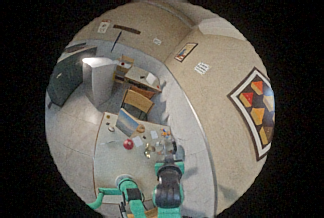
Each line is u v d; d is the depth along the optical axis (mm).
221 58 365
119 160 353
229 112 326
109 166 290
